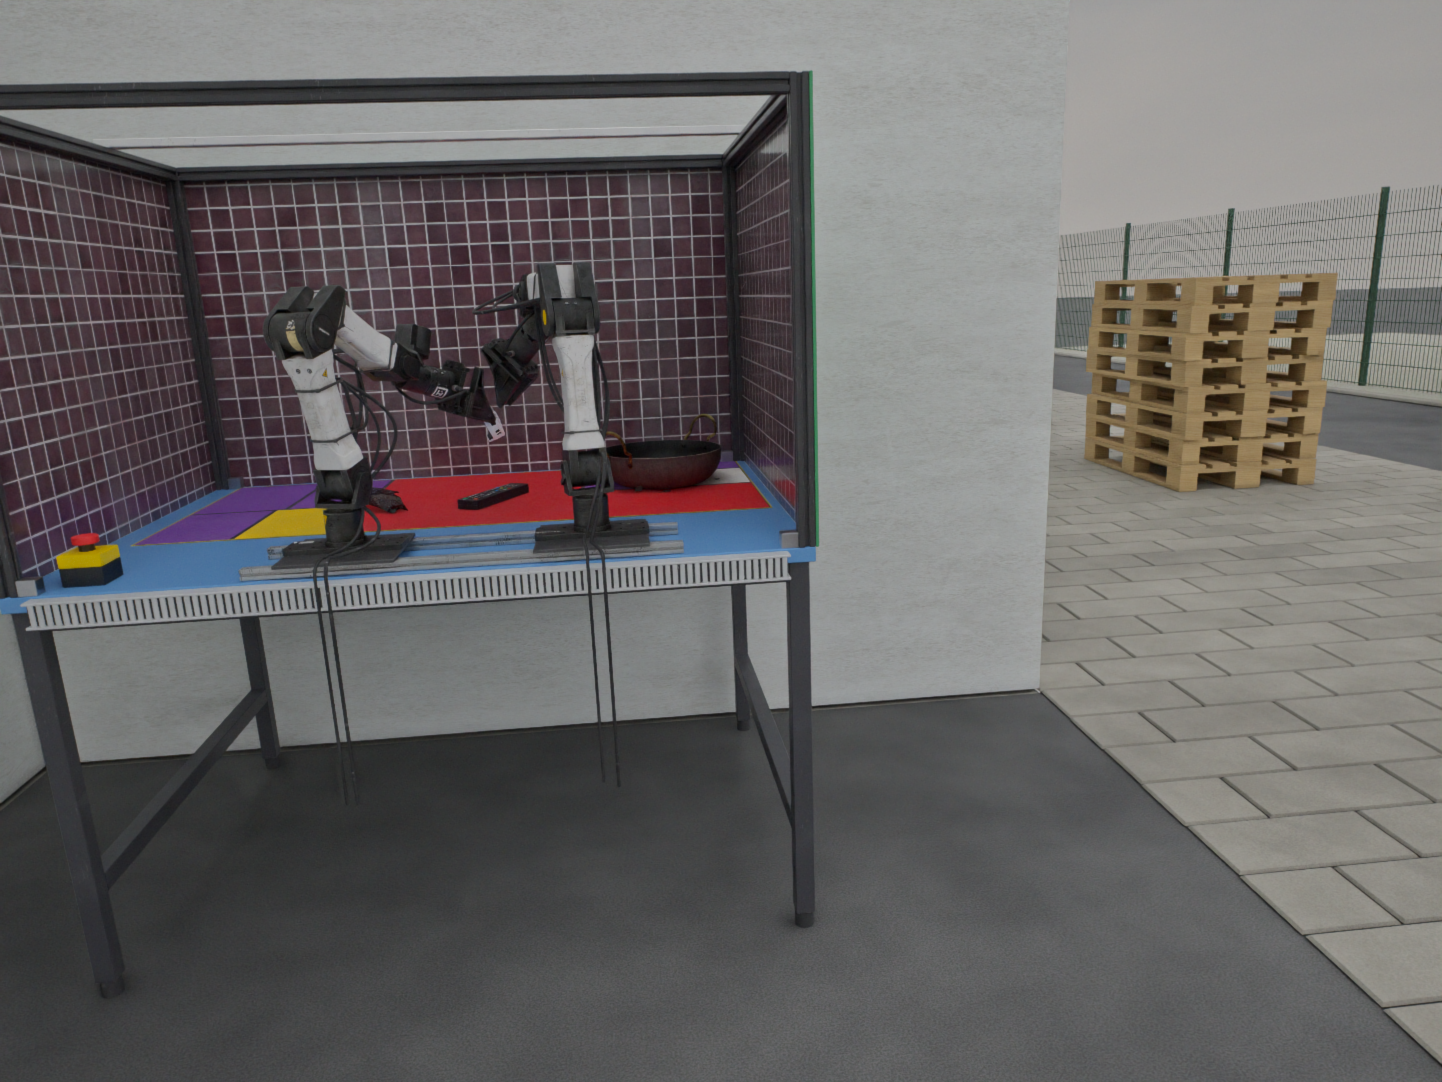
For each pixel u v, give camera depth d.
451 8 2.427
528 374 2.032
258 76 2.419
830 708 2.983
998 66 2.590
